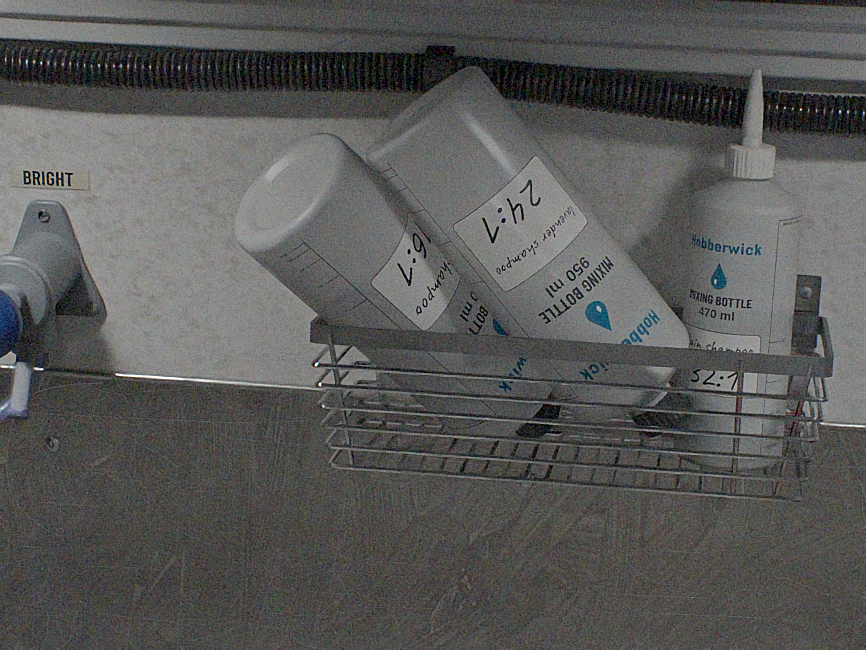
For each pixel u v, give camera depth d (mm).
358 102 1352
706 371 1294
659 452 1343
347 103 1353
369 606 1431
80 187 1393
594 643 1415
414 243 1246
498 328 1286
